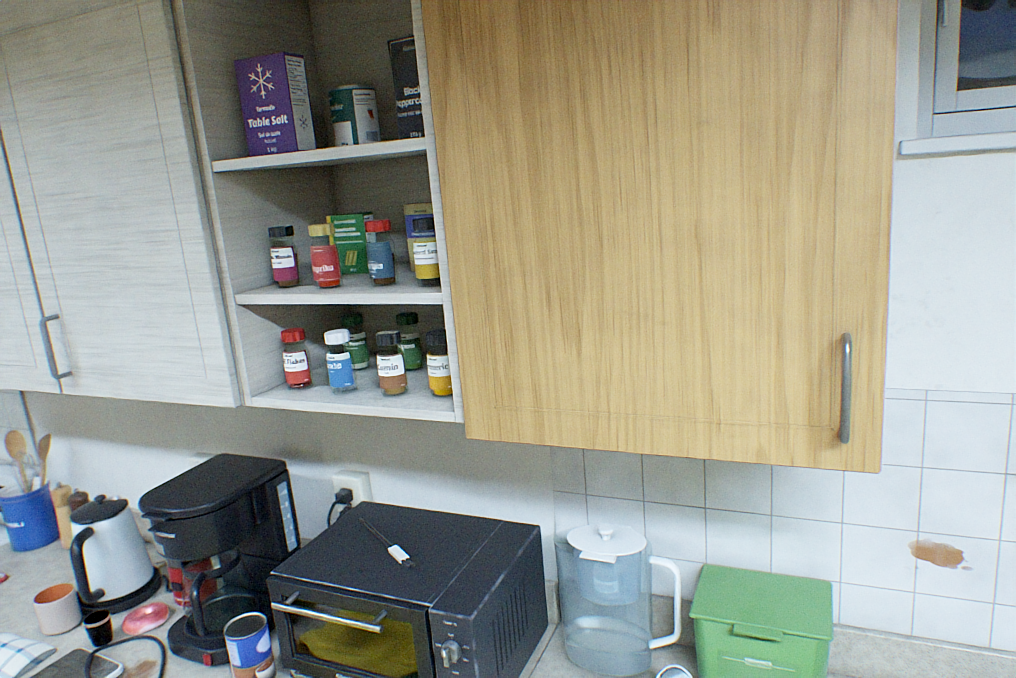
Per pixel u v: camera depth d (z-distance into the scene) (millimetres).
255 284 1182
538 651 1315
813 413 801
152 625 1476
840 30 698
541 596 1315
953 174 965
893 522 1103
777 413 817
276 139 1096
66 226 1228
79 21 1099
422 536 1301
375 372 1261
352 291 1064
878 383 765
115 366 1267
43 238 1260
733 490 1196
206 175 1096
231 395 1166
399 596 1121
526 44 829
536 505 1373
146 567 1612
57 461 1987
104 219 1185
